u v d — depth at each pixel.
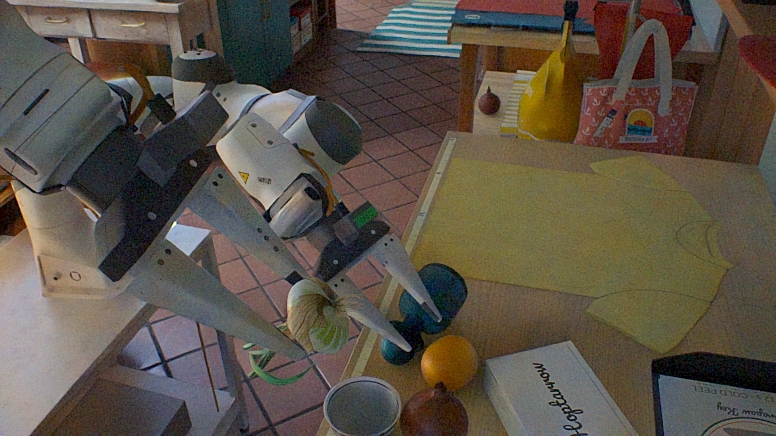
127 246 0.407
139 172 0.445
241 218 0.508
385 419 0.790
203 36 3.302
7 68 0.395
